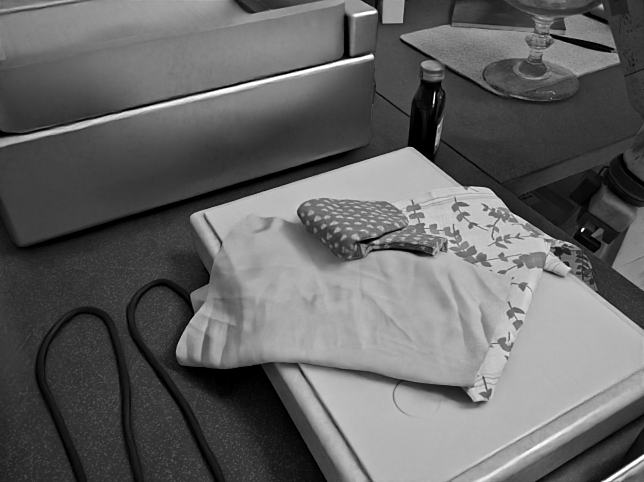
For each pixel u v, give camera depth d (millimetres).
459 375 434
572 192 729
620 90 992
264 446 489
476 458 406
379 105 954
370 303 511
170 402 522
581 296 526
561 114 928
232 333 519
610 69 1057
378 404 440
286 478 467
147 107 639
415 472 398
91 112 609
